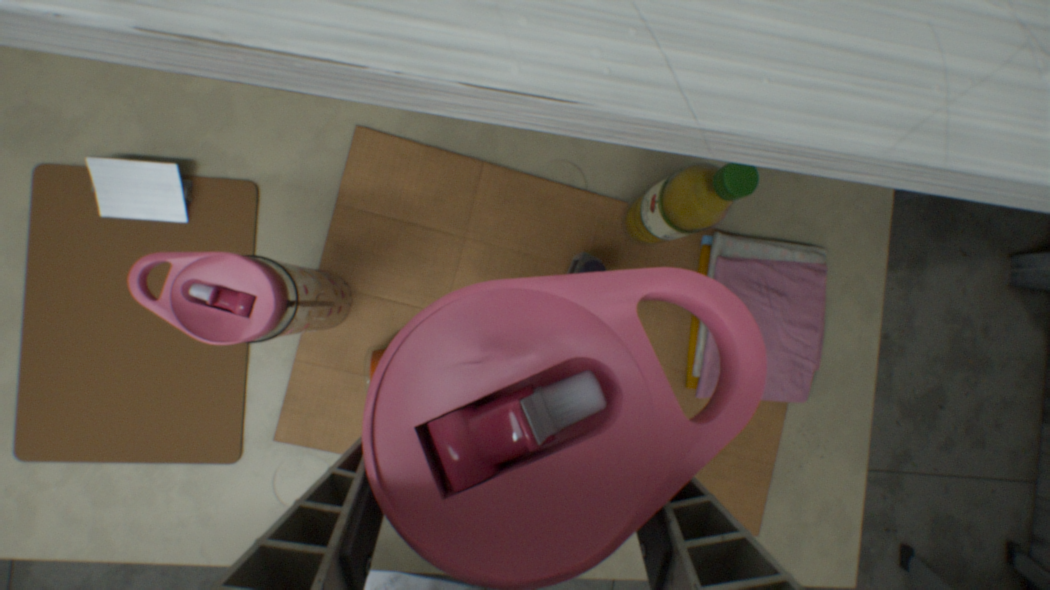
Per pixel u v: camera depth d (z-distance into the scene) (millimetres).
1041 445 1735
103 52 101
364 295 553
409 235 560
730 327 94
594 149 595
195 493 533
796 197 632
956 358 1695
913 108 112
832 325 638
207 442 532
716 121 105
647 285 97
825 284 620
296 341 547
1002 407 1719
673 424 94
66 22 90
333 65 96
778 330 604
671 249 603
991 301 1715
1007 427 1722
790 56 108
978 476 1705
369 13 96
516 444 101
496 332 102
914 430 1671
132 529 524
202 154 535
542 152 586
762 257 605
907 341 1669
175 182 511
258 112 543
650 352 96
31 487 511
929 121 112
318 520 98
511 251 576
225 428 534
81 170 516
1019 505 1727
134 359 522
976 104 114
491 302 103
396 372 105
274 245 545
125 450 521
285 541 95
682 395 605
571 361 110
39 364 510
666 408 95
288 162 547
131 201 514
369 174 554
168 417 526
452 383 103
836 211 639
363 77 99
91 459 516
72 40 97
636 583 1534
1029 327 1736
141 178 506
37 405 509
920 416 1674
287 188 547
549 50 100
